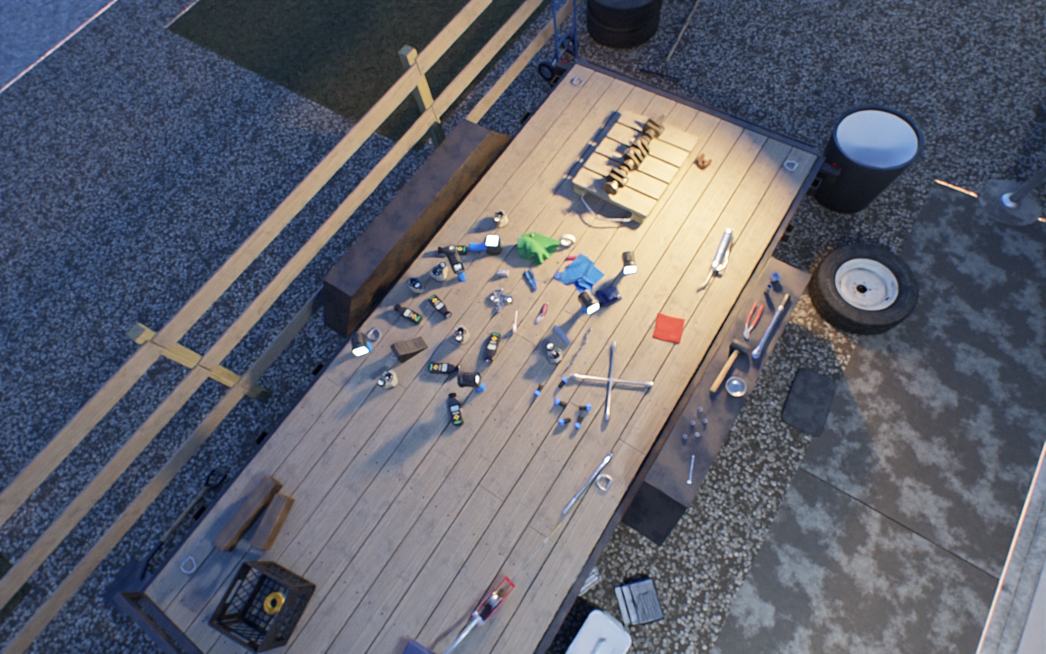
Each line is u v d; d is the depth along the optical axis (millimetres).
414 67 3677
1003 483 3359
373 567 3007
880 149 4114
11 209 5163
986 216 4106
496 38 4290
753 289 3213
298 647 2883
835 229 4191
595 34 5183
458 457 3208
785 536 3362
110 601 3595
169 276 4653
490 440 3230
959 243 4039
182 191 5036
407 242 3712
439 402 3359
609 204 3829
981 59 4719
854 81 4762
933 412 3571
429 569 2973
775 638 3152
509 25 4352
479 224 3871
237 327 3462
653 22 5055
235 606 2882
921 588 3179
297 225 4738
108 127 5491
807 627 3158
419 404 3366
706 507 3476
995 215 4098
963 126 4456
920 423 3551
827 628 3146
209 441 4003
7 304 4707
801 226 4232
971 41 4812
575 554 2930
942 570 3205
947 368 3677
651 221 3736
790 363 3800
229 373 3624
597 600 3324
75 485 3969
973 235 4054
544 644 2805
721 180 3815
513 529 3013
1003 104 4505
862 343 3806
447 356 3479
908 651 3063
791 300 3161
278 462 3307
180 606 3026
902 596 3172
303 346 4246
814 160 3804
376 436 3311
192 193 5013
